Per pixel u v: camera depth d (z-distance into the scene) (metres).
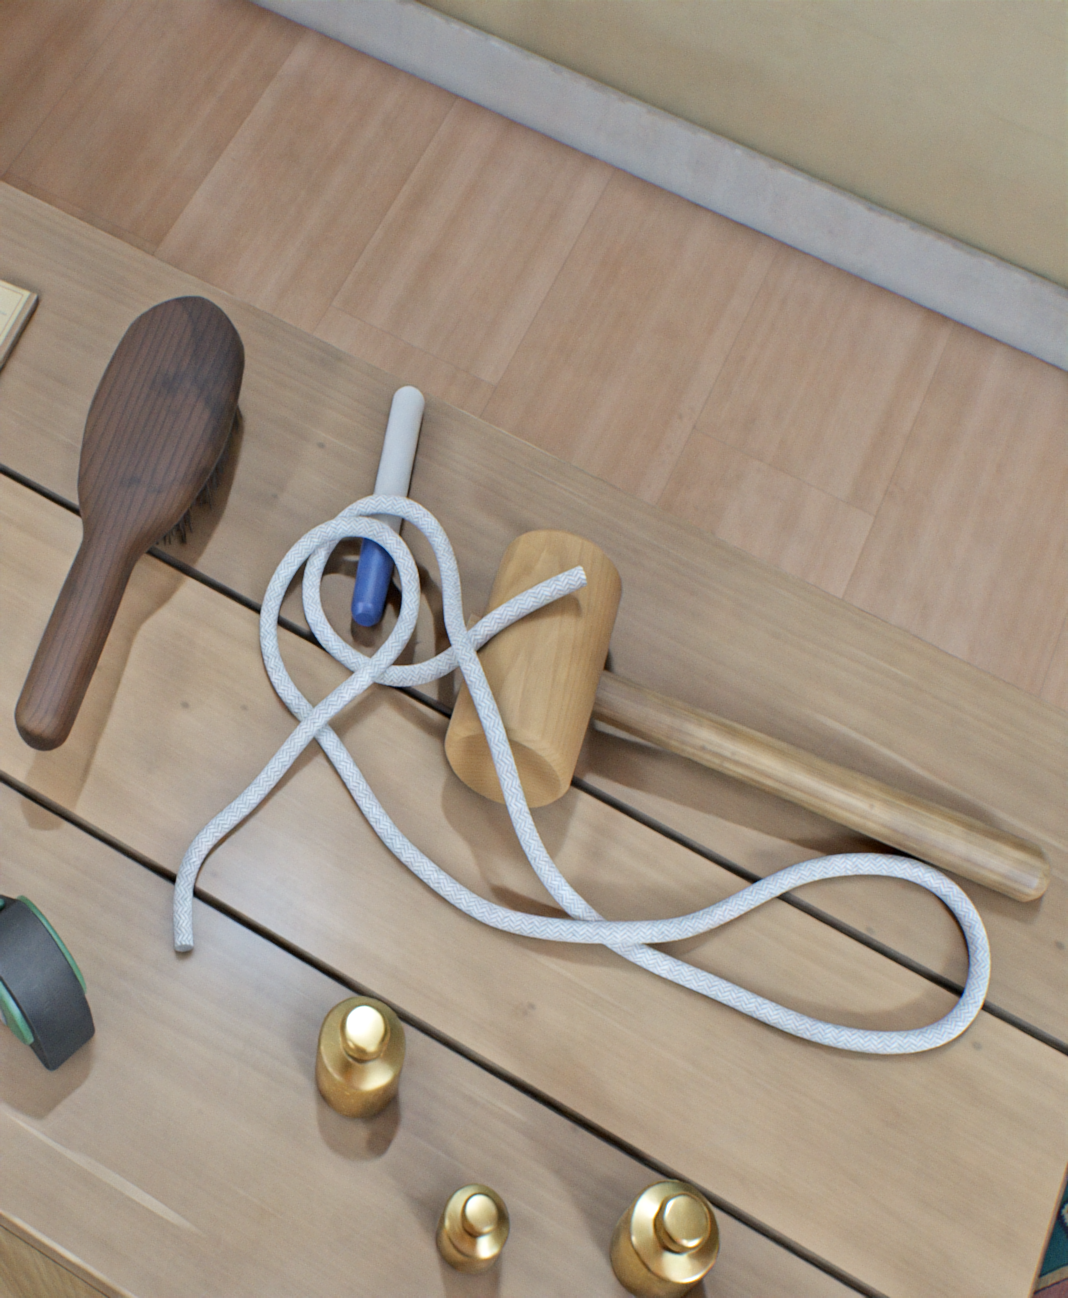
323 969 0.751
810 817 0.782
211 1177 0.709
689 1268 0.654
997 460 1.937
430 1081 0.727
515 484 0.860
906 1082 0.729
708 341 2.007
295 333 0.900
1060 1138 0.719
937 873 0.761
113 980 0.745
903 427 1.956
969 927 0.751
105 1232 0.699
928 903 0.764
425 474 0.862
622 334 2.011
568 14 2.007
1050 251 1.900
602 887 0.766
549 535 0.772
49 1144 0.714
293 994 0.743
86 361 0.891
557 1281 0.692
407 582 0.803
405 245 2.067
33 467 0.862
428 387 1.975
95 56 2.199
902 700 0.809
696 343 2.006
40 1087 0.724
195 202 2.093
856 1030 0.730
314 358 0.893
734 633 0.824
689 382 1.981
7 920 0.689
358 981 0.746
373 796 0.775
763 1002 0.734
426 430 0.874
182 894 0.753
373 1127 0.718
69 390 0.883
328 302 2.028
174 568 0.838
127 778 0.787
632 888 0.766
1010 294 1.954
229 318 0.904
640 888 0.766
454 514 0.852
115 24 2.224
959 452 1.942
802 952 0.754
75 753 0.793
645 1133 0.718
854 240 2.013
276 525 0.848
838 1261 0.696
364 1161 0.712
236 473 0.861
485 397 1.969
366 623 0.813
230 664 0.814
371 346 2.000
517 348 2.000
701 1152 0.715
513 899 0.763
